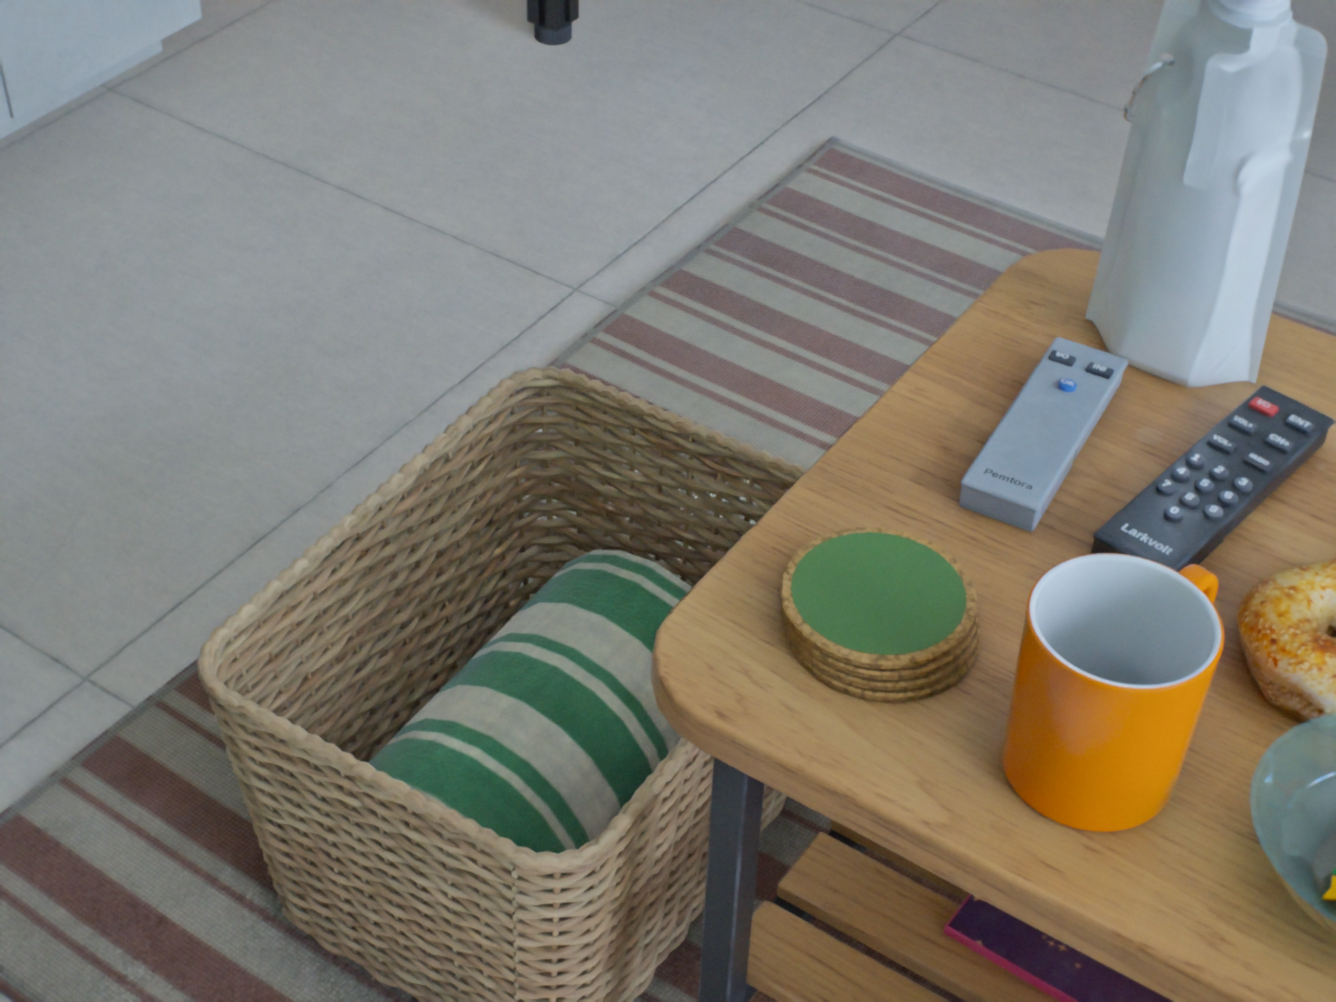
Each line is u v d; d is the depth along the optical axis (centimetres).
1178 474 98.4
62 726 142.3
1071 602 84.6
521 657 126.7
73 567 154.6
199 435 167.0
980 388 106.6
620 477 136.6
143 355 175.0
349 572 124.6
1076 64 218.1
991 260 187.9
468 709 123.3
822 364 175.2
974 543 97.3
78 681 145.6
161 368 173.7
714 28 222.3
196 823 135.0
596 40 219.6
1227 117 97.4
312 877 121.4
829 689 89.7
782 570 95.5
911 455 102.2
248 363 174.5
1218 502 97.3
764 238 189.8
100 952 127.0
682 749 109.2
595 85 212.2
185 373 173.3
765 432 167.9
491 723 122.0
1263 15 94.0
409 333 178.4
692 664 90.7
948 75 215.6
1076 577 83.7
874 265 186.9
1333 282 187.9
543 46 218.3
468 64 214.9
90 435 166.7
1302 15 227.9
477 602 139.7
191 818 135.3
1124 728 79.1
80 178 196.2
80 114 205.2
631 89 211.7
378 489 125.0
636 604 130.2
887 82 214.2
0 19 186.1
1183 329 104.9
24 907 129.4
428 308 181.3
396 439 167.2
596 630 128.1
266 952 127.3
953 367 107.9
